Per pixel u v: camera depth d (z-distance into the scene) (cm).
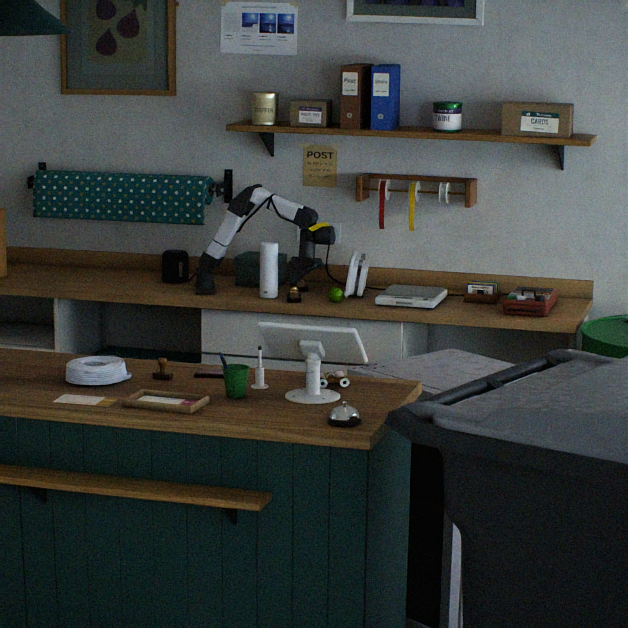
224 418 441.4
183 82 634.5
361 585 440.4
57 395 462.2
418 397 497.8
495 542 393.9
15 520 464.9
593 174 600.3
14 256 669.1
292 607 447.8
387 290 601.3
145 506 452.3
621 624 377.9
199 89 633.4
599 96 592.9
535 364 446.0
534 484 383.3
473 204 608.1
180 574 454.4
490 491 391.2
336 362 598.2
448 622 502.7
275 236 639.2
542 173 605.4
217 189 626.7
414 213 622.1
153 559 455.9
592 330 566.2
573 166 601.6
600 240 605.4
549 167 604.1
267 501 436.9
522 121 583.5
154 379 480.9
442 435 390.3
